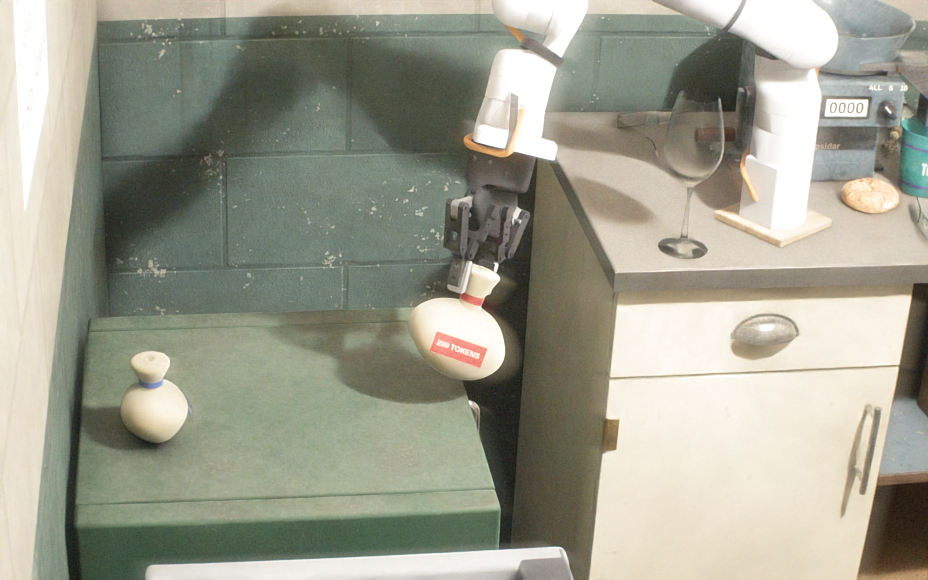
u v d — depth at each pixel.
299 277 2.913
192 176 2.798
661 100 2.860
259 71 2.731
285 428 1.932
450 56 2.768
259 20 2.691
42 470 1.540
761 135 2.398
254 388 2.007
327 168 2.828
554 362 2.792
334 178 2.838
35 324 1.530
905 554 3.082
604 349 2.448
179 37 2.683
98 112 2.684
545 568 1.602
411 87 2.783
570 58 2.801
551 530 2.854
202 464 1.858
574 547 2.681
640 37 2.801
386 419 1.960
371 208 2.874
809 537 2.625
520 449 3.108
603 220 2.465
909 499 3.246
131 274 2.863
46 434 1.599
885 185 2.568
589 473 2.564
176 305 2.903
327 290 2.933
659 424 2.481
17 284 1.380
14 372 1.334
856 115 2.501
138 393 1.864
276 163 2.810
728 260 2.367
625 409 2.460
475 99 2.810
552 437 2.825
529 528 3.045
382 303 2.960
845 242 2.439
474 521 1.814
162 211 2.818
